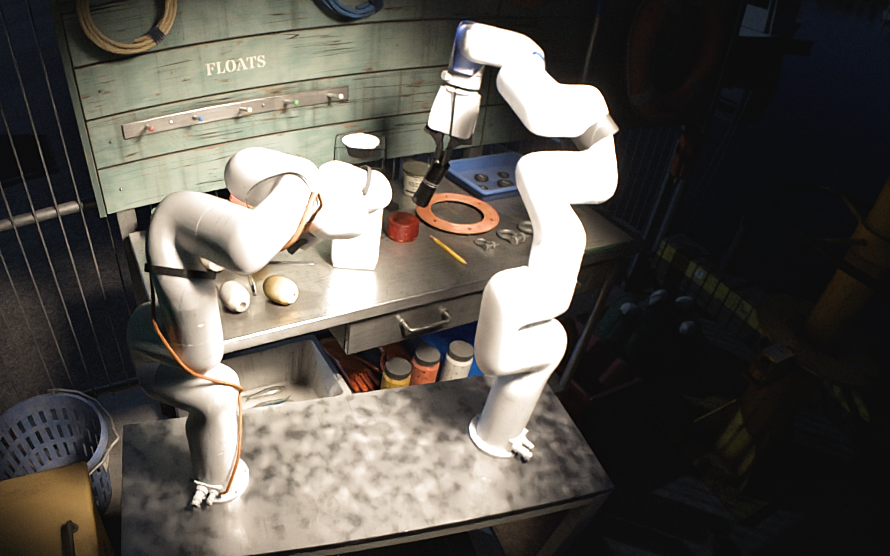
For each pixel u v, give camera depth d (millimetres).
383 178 948
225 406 893
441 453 1073
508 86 776
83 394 1946
